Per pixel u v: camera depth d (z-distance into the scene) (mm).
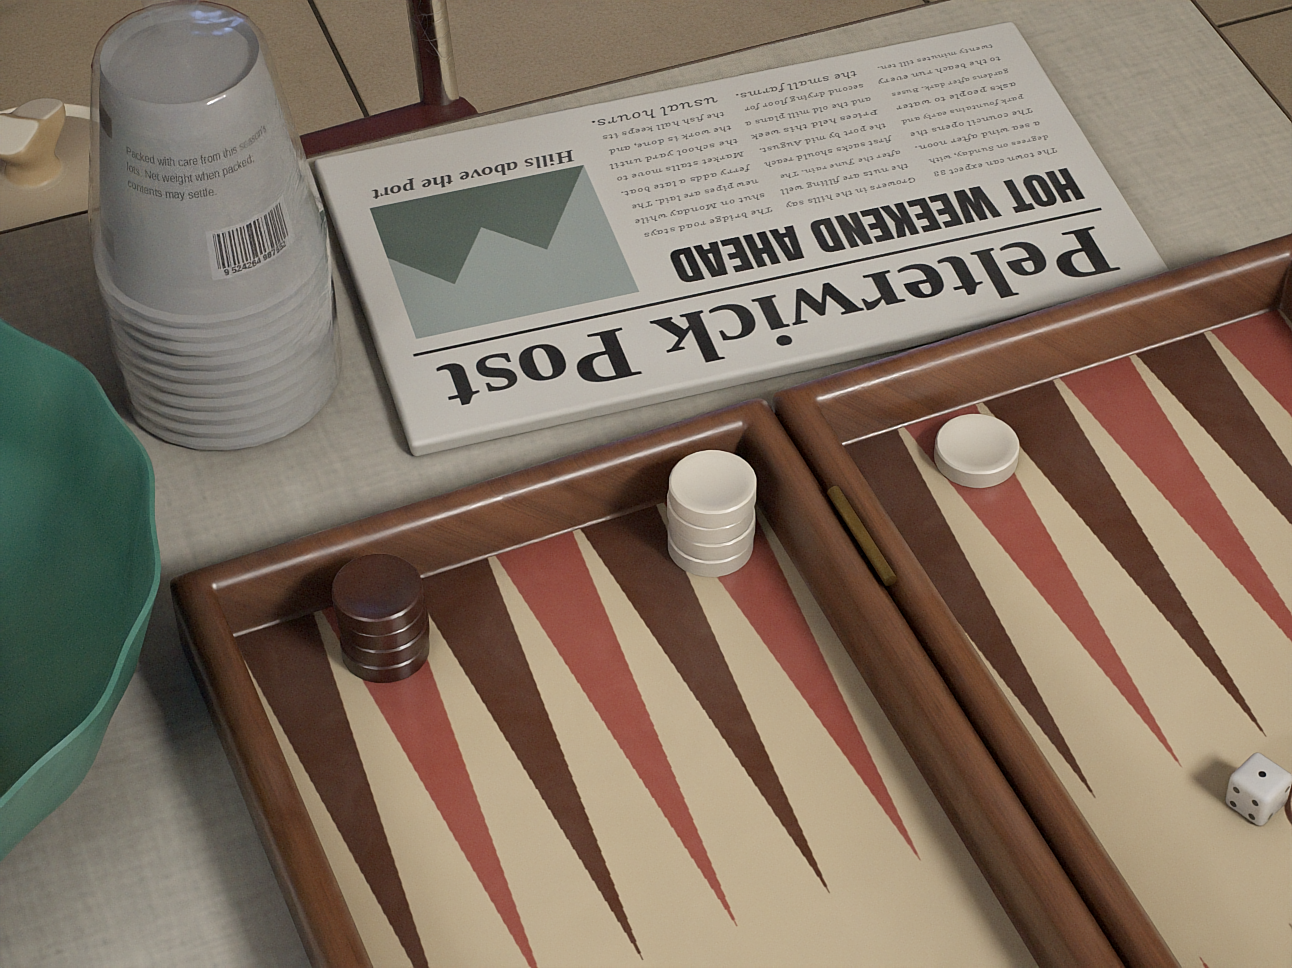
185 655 889
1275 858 824
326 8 2306
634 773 846
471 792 842
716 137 1044
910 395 934
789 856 826
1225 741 853
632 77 1079
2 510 902
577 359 966
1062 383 955
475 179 1029
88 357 978
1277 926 808
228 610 875
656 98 1059
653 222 1013
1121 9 1104
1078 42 1091
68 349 981
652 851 827
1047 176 1028
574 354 968
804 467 899
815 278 992
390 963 802
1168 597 891
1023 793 815
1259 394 951
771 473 900
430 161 1036
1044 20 1100
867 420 934
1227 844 828
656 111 1054
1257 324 974
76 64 2259
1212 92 1070
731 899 816
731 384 964
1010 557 903
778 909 813
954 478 923
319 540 878
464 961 802
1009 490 922
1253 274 962
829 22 2289
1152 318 957
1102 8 1105
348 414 959
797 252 1002
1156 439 937
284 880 809
